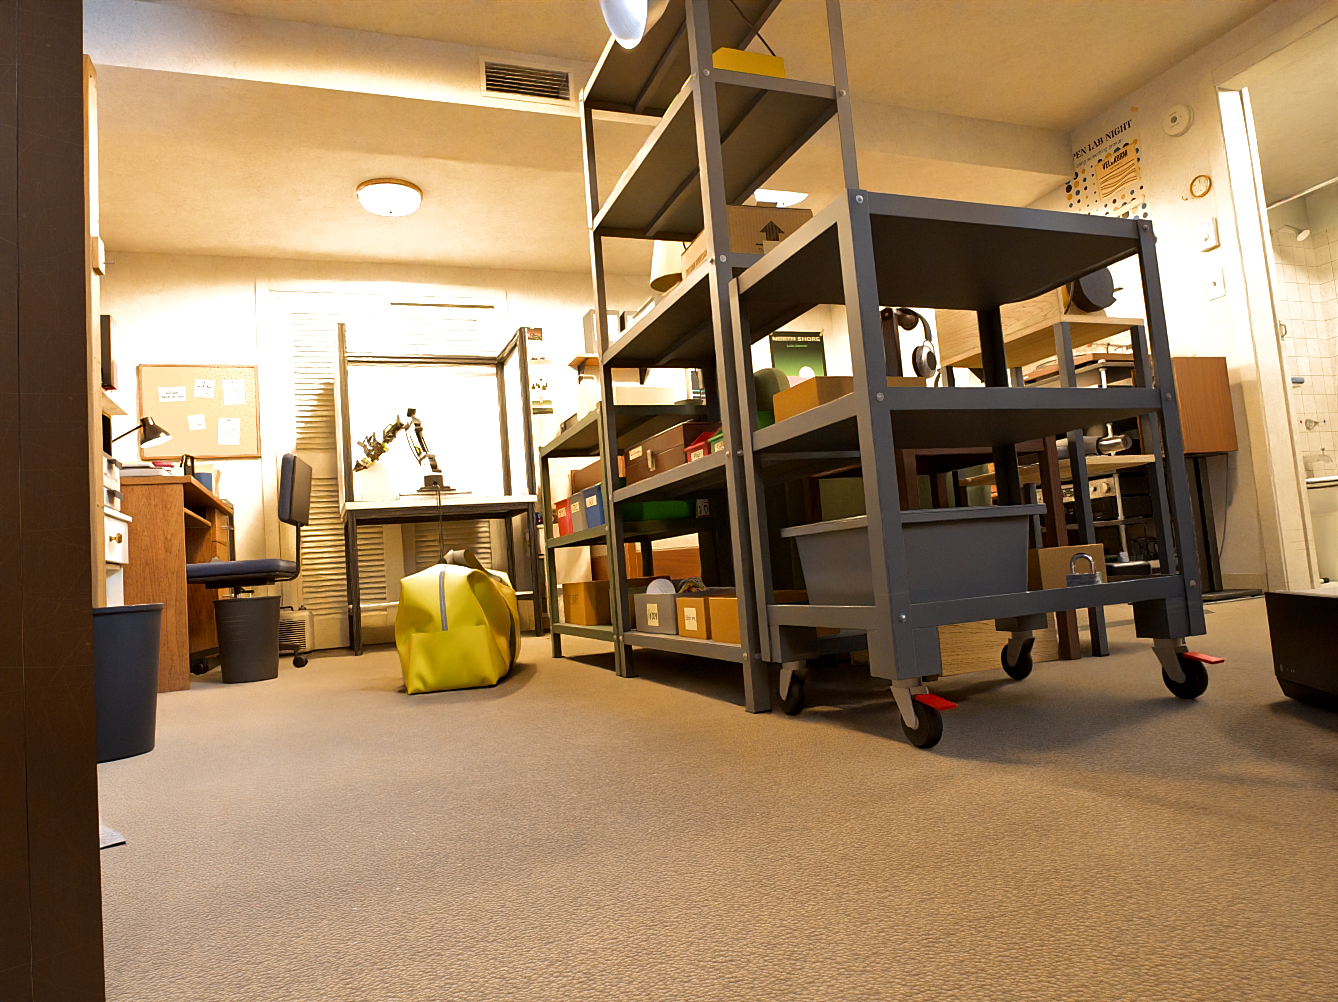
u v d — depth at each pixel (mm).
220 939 708
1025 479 2331
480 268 5126
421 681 2305
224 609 3056
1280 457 3214
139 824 1116
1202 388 3200
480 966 622
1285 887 639
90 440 2308
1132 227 1446
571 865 829
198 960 669
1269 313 3281
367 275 4888
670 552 4314
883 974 562
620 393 2707
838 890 712
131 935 731
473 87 2988
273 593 4531
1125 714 1311
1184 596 1397
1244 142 3340
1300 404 4795
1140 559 3434
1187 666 1374
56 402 604
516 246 4843
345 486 4035
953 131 3742
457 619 2330
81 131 632
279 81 2758
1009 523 1364
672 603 2075
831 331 5960
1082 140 3931
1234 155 3309
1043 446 1994
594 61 3156
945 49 3253
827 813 931
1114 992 514
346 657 3935
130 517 2886
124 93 2736
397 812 1080
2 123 601
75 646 595
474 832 966
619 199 2277
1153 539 3460
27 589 581
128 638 1647
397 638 2387
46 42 624
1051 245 1449
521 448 4648
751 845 845
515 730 1619
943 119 3729
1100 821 828
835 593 1418
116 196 3863
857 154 3583
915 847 800
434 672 2304
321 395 4771
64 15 633
